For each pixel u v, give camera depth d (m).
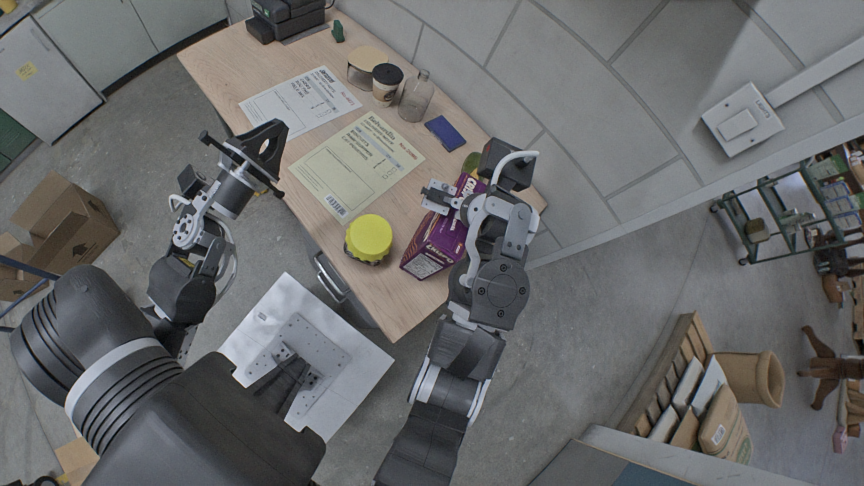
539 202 0.706
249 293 1.382
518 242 0.262
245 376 0.849
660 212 0.412
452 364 0.291
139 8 1.302
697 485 0.458
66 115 1.515
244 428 0.175
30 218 1.149
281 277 0.924
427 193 0.415
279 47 0.836
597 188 0.538
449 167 0.725
